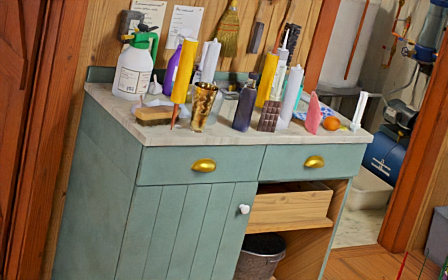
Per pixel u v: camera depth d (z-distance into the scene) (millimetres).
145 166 2890
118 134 3010
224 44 3414
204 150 2994
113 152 3042
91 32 3137
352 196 4956
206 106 2938
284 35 3549
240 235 3257
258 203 3319
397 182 4537
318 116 3214
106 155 3085
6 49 3328
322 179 3392
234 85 3491
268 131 3146
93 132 3168
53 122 3189
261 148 3128
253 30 3491
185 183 3011
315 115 3222
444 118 4345
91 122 3181
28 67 3214
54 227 3409
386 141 5274
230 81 3514
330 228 3567
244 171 3132
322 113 3261
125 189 2972
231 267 3303
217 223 3169
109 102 3053
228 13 3377
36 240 3367
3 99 3410
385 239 4626
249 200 3205
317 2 3628
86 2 3057
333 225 3552
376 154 5269
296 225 3444
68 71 3134
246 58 3556
